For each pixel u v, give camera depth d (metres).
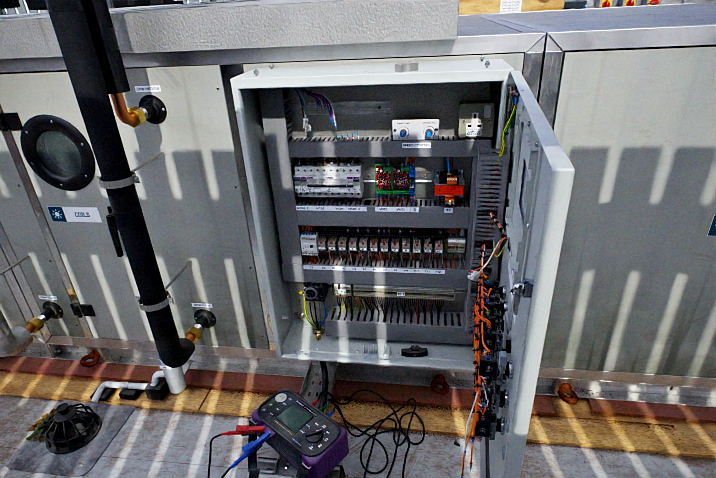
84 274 1.575
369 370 1.633
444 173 1.168
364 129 1.171
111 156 1.066
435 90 1.101
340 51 1.113
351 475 1.321
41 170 1.396
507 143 0.968
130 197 1.123
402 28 1.024
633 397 1.483
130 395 1.598
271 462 1.269
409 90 1.110
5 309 1.716
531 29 1.143
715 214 1.158
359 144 1.128
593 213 1.204
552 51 1.045
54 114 1.309
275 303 1.335
